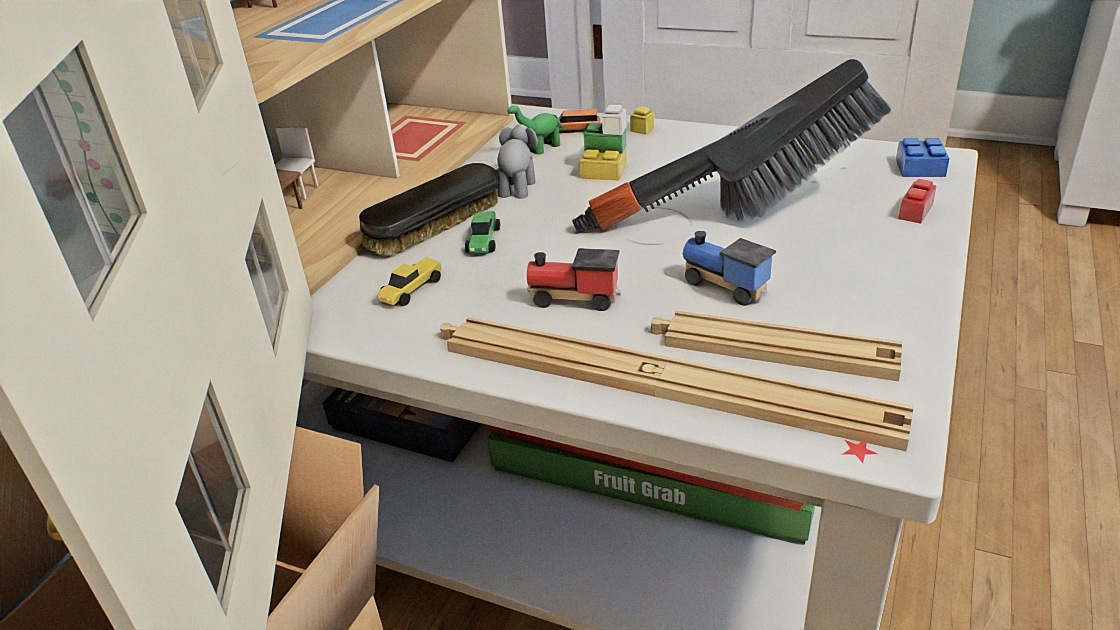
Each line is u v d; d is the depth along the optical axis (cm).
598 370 74.1
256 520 56.9
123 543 37.1
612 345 78.3
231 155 63.6
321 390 139.7
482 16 115.1
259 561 56.3
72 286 35.8
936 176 100.5
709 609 94.9
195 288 51.3
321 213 101.3
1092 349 148.4
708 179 103.9
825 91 89.0
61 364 34.0
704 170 92.1
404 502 110.8
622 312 82.5
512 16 253.4
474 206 99.4
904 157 100.3
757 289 80.9
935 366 73.0
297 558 81.9
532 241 94.6
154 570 39.9
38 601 82.4
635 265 89.2
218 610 47.5
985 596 110.1
